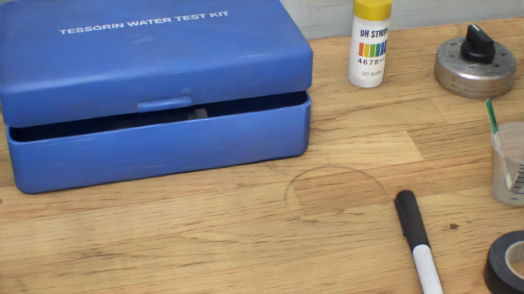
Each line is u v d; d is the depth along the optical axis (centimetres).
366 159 73.7
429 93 81.5
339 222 67.7
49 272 62.9
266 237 66.3
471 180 71.9
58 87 64.3
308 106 70.9
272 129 71.0
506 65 81.1
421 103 80.3
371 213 68.5
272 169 72.5
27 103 64.3
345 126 77.3
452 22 93.3
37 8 74.5
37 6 74.9
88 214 67.8
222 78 67.2
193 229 66.8
